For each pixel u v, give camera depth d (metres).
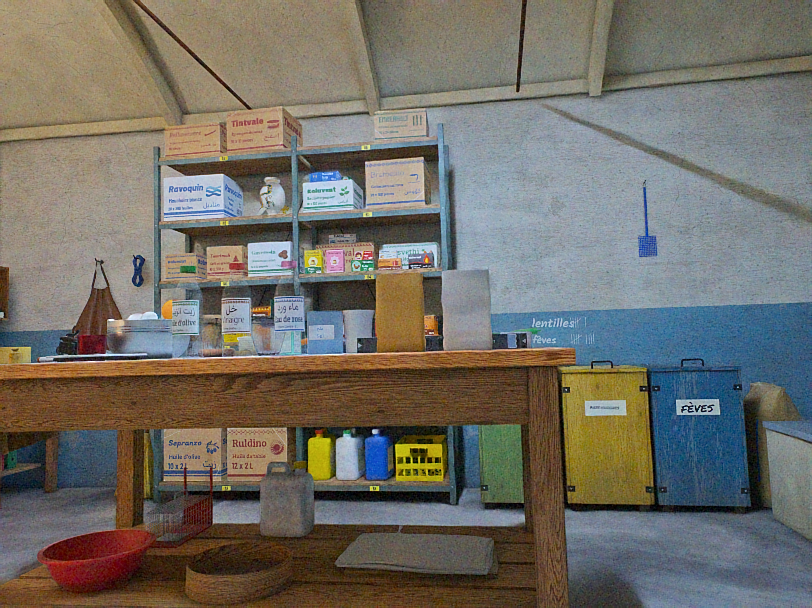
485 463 3.275
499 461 3.265
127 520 2.337
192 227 3.736
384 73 3.886
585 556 2.520
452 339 1.549
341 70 3.887
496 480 3.261
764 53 3.652
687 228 3.705
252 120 3.755
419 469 3.460
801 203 3.620
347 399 1.548
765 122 3.679
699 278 3.676
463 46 3.709
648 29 3.566
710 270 3.670
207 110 4.186
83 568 1.665
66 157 4.365
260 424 1.601
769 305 3.606
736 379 3.117
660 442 3.151
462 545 1.860
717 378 3.130
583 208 3.804
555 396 1.462
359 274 3.563
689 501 3.113
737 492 3.083
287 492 2.138
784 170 3.645
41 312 4.316
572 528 2.904
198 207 3.765
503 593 1.598
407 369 1.530
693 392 3.143
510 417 1.485
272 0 3.518
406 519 3.129
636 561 2.452
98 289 4.241
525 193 3.864
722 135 3.710
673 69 3.752
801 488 2.702
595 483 3.185
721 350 3.629
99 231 4.290
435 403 1.514
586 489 3.190
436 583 1.677
